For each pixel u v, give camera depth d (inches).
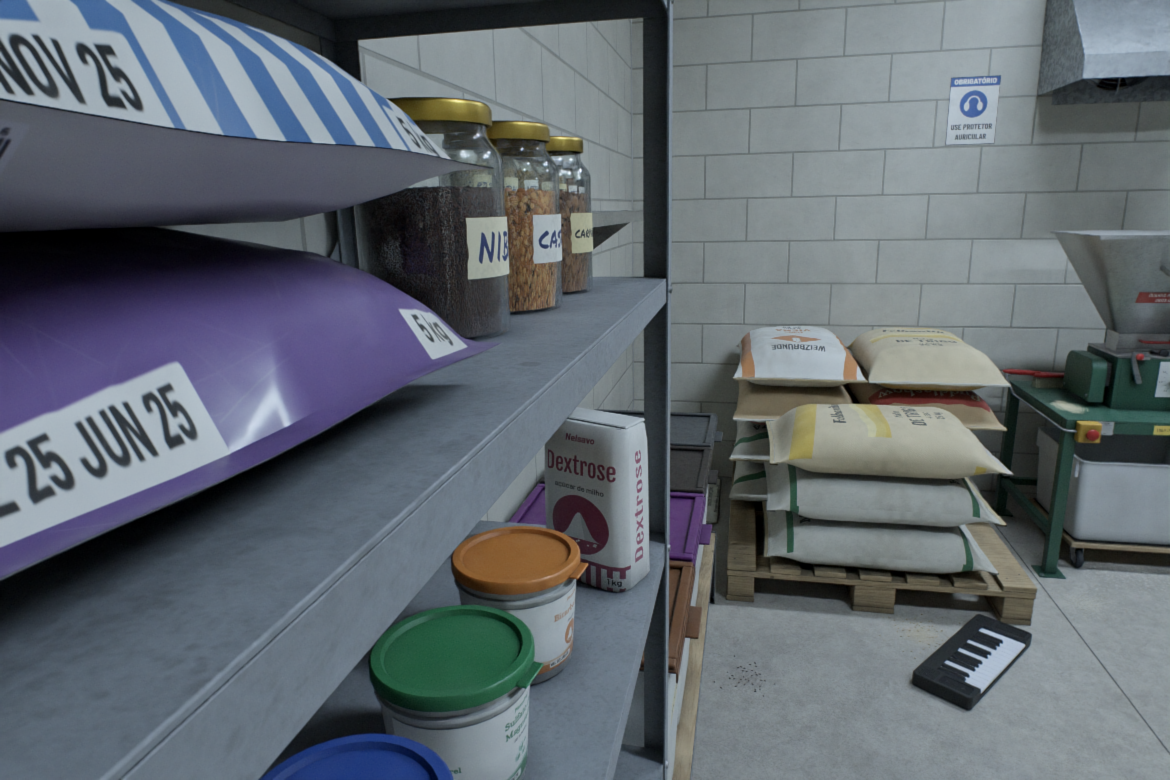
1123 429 101.03
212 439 8.06
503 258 20.38
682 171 137.64
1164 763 71.15
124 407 7.32
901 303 134.99
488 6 36.05
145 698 5.39
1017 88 122.85
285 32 35.08
